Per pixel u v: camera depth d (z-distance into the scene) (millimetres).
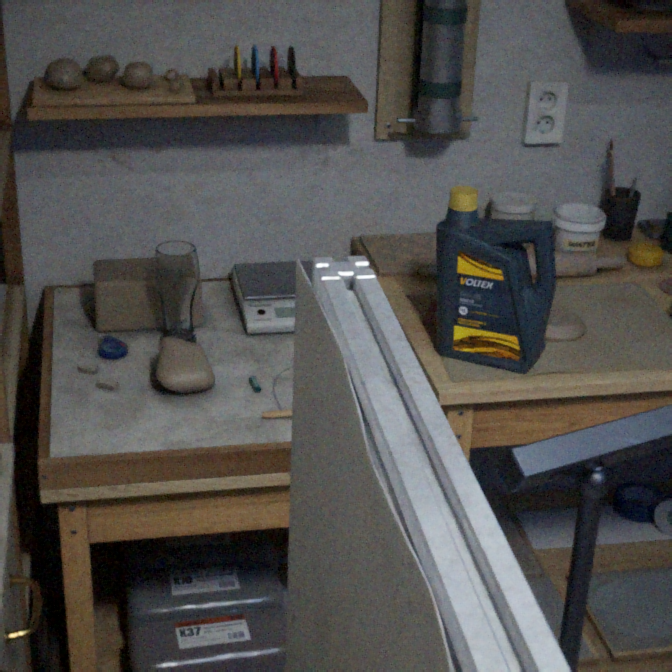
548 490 3038
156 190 2524
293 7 2415
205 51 2421
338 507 806
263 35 2428
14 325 2330
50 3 2328
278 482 2031
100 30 2367
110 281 2319
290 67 2348
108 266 2380
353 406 719
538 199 2692
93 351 2287
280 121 2510
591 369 2103
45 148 2445
